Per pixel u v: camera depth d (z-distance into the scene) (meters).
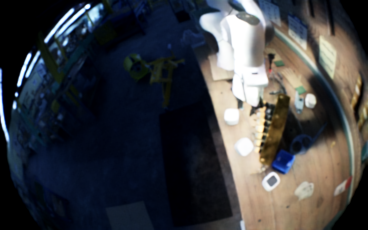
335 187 0.291
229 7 0.694
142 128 2.161
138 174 1.748
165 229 1.242
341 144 0.403
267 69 0.938
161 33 4.007
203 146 1.741
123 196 1.599
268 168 0.596
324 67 0.530
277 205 0.467
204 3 2.161
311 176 0.463
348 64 0.244
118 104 2.656
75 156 2.243
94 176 1.880
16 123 3.890
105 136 2.292
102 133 2.355
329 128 0.540
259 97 0.479
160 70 2.038
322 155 0.488
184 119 2.040
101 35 4.015
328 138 0.515
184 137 1.883
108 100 2.843
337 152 0.424
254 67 0.388
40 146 3.107
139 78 2.779
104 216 1.433
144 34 4.341
